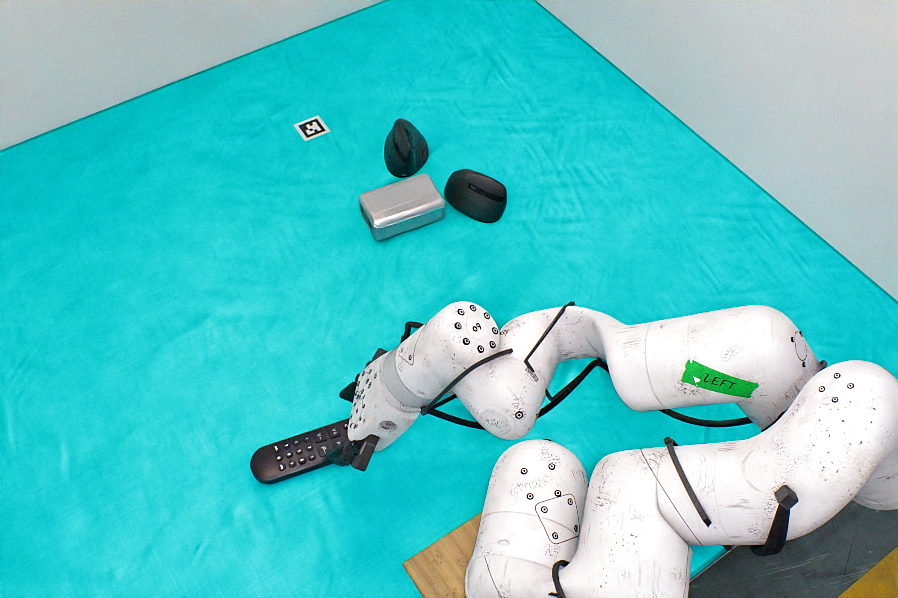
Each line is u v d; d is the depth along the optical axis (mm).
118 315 1264
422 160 1444
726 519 656
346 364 1217
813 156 1301
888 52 1109
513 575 710
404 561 1049
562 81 1588
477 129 1508
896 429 599
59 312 1267
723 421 888
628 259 1336
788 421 637
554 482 765
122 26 1439
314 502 1094
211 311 1270
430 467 1124
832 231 1339
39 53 1387
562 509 755
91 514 1081
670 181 1437
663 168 1455
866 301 1291
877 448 591
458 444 1144
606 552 672
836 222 1323
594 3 1580
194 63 1575
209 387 1193
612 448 1142
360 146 1480
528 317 915
